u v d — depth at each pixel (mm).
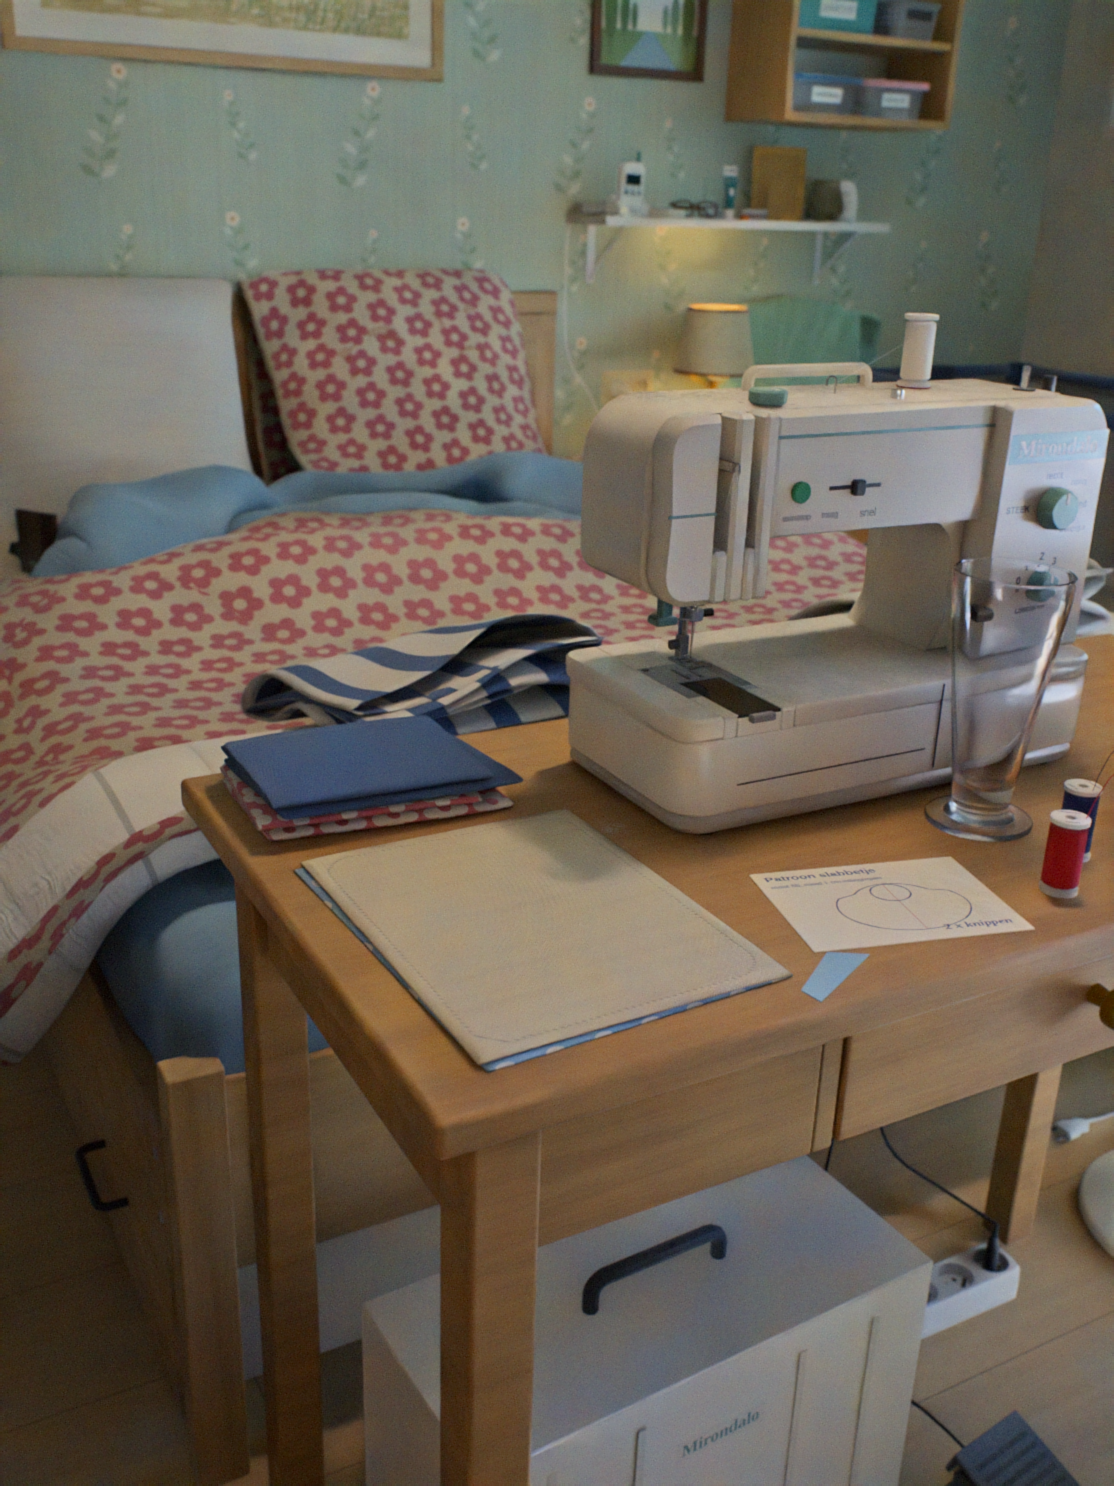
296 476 2657
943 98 3443
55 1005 1293
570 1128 766
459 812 1002
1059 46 3834
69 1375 1470
